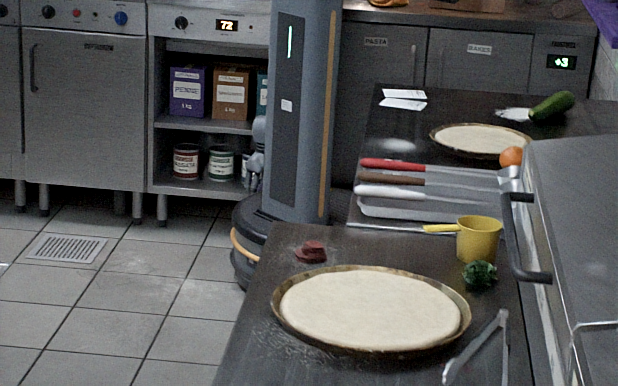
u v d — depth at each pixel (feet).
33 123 14.373
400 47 13.606
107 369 11.369
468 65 13.595
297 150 12.369
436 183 7.501
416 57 13.625
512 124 9.308
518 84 13.608
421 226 7.091
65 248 14.073
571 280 4.774
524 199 6.000
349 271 6.249
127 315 12.482
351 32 13.607
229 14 13.710
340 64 13.741
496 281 6.378
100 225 14.830
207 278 13.489
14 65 14.150
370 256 6.605
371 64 13.704
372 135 8.818
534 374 5.362
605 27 8.374
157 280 13.360
